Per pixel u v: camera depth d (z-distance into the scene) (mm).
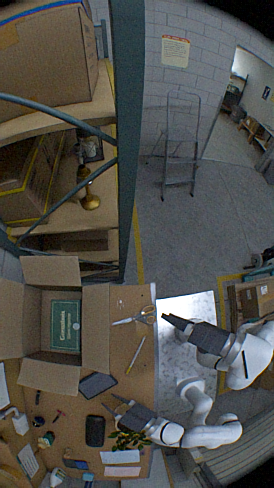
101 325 494
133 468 331
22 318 557
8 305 511
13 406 451
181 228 1828
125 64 124
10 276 775
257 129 2042
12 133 264
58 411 530
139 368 619
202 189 2020
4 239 642
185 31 421
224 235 1768
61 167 818
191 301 842
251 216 1843
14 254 772
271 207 1890
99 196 730
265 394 906
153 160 2238
